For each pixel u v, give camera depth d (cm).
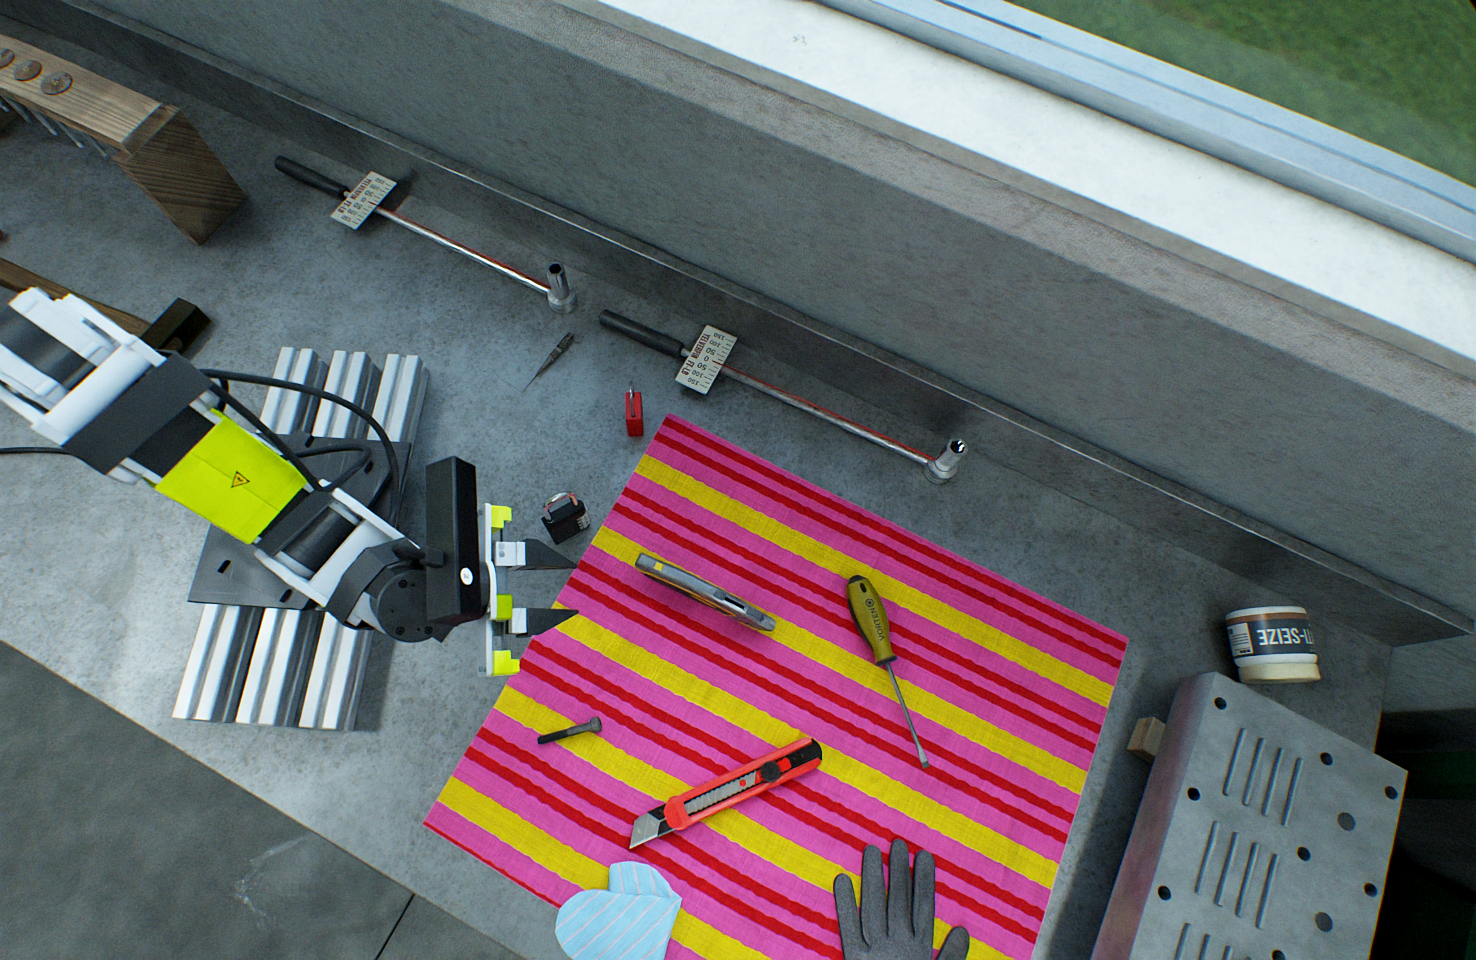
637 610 79.8
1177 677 79.5
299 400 82.8
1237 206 54.7
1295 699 79.1
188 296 91.4
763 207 72.6
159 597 78.5
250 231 95.1
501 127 80.8
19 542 80.0
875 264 72.2
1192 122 55.2
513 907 69.7
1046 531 84.8
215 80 95.7
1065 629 80.8
